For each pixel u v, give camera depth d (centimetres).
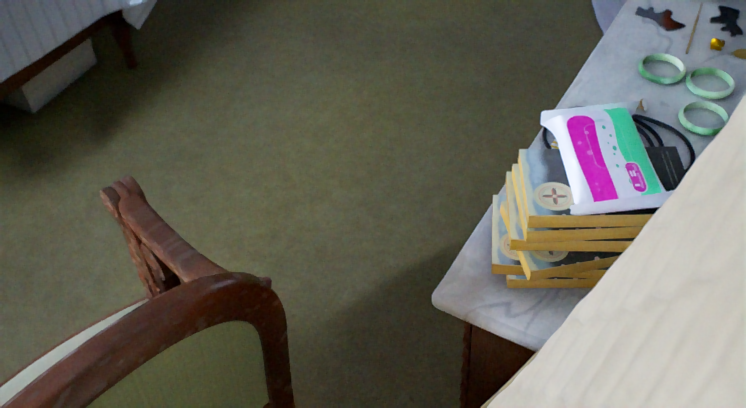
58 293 199.5
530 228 84.1
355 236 208.0
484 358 100.0
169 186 225.0
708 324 27.8
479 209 212.6
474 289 92.5
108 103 253.5
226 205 218.5
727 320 25.8
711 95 113.7
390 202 216.2
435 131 236.0
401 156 229.0
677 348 32.1
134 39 278.7
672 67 120.2
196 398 99.0
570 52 260.4
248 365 106.4
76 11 231.0
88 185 227.0
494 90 248.3
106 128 244.7
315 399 174.7
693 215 45.1
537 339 87.2
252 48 271.1
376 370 179.1
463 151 229.1
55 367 75.7
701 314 29.9
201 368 95.2
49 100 255.9
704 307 30.3
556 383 58.8
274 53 268.4
